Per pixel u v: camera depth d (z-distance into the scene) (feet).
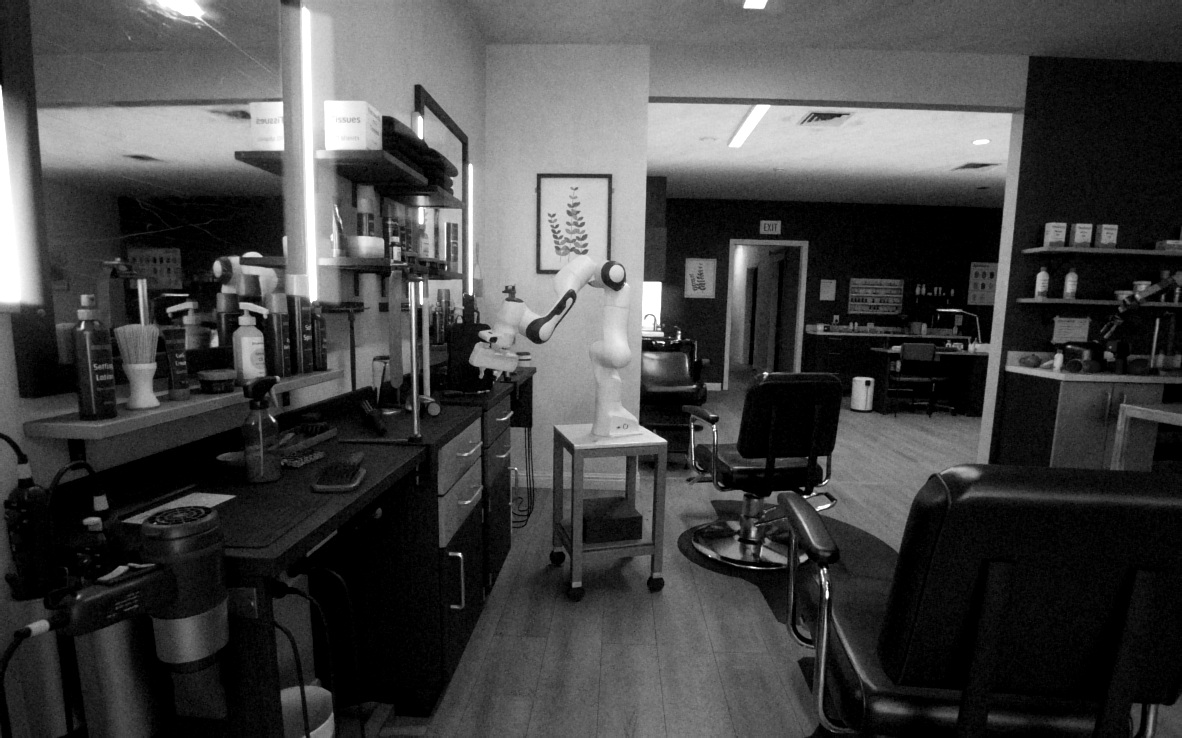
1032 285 11.707
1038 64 11.113
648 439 7.825
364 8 6.058
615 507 8.357
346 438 4.815
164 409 3.025
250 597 2.553
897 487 13.077
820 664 3.424
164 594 2.165
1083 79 11.117
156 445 3.461
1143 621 2.595
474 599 6.337
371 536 5.194
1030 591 2.688
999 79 11.182
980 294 27.615
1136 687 2.658
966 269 27.495
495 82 11.542
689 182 23.997
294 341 4.509
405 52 7.267
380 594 5.269
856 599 4.318
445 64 8.921
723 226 27.643
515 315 7.066
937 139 16.834
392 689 5.416
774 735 5.306
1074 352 10.910
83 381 2.672
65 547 2.560
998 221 27.130
